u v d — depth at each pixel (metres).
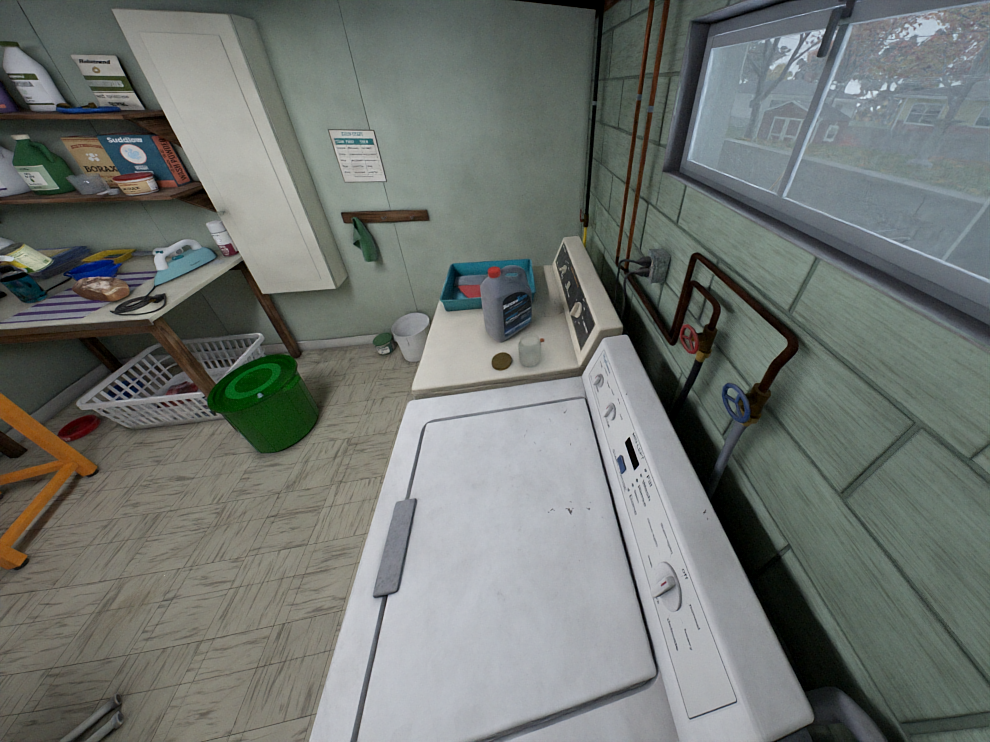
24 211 1.380
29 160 1.168
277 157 1.388
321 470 1.446
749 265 0.611
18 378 1.452
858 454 0.422
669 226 0.917
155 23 1.090
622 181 1.296
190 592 1.053
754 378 0.611
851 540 0.433
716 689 0.389
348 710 0.419
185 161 1.439
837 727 0.456
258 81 1.265
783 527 0.553
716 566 0.469
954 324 0.330
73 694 0.829
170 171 1.363
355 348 2.136
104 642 0.926
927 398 0.344
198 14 1.106
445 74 1.505
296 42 1.323
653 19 0.941
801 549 0.517
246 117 1.289
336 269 1.778
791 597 0.540
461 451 0.752
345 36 1.351
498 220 1.943
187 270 1.437
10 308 1.152
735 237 0.645
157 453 1.451
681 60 0.805
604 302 1.066
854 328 0.421
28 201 1.182
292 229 1.553
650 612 0.516
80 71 1.204
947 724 0.328
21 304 1.177
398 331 2.060
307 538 1.220
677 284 0.889
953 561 0.323
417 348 2.009
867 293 0.403
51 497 1.175
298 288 1.716
